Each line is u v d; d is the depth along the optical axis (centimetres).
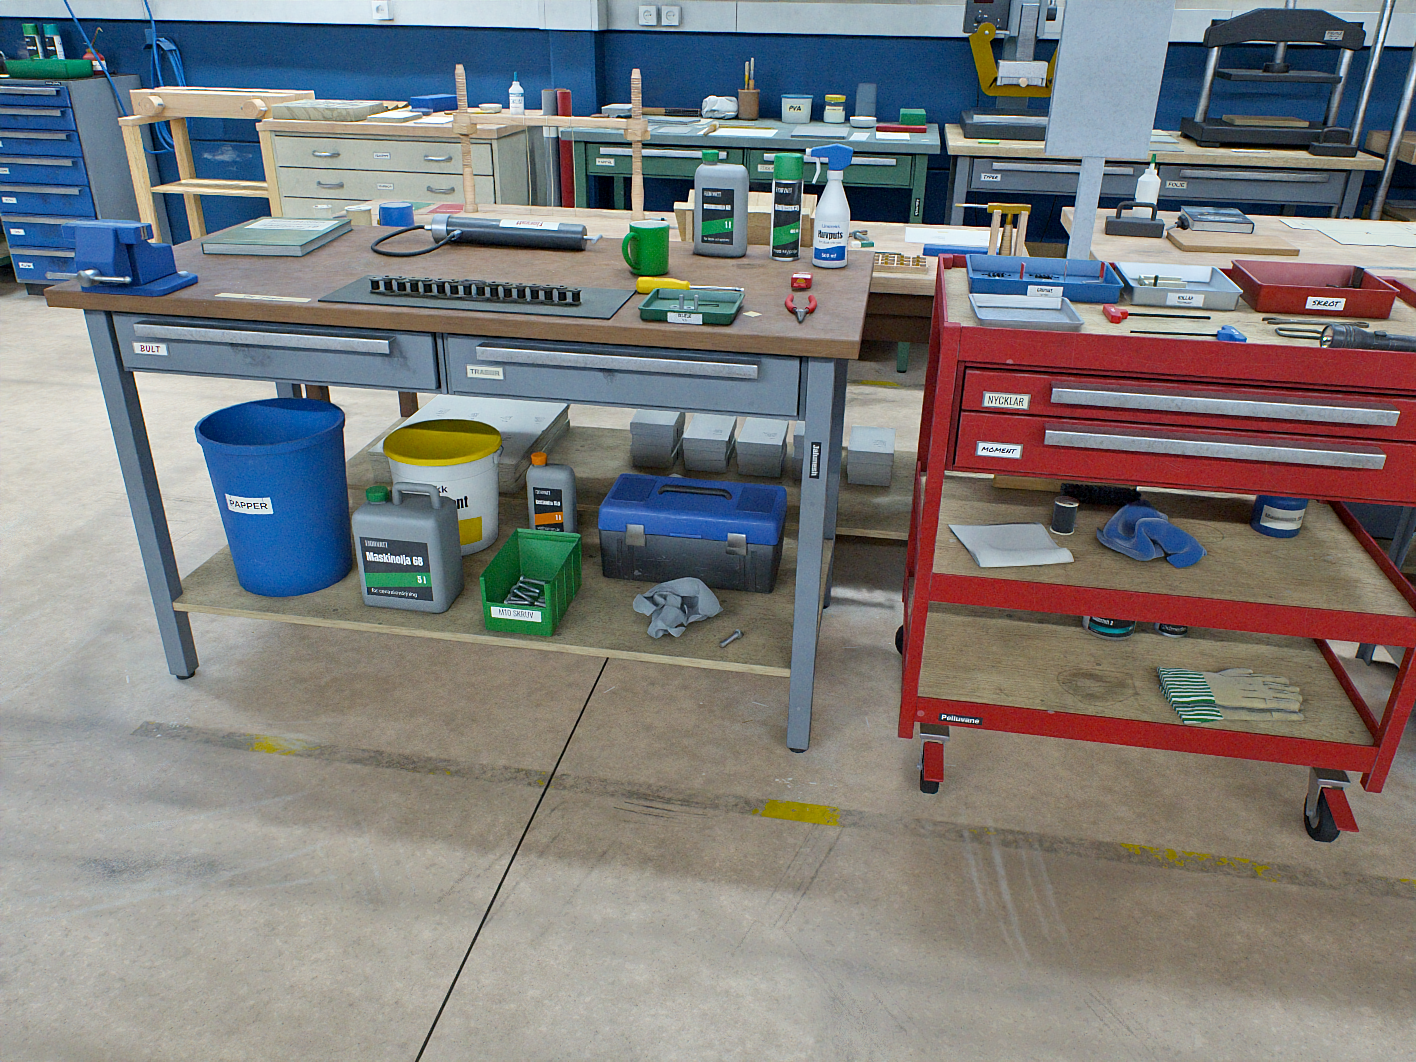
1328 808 197.2
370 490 228.0
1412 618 179.8
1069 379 172.5
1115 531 202.0
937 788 208.5
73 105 492.1
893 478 311.2
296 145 449.8
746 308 197.2
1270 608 183.3
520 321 188.8
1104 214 289.2
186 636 240.8
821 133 420.6
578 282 213.0
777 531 235.3
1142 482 179.3
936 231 296.0
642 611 225.7
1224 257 242.7
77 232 192.2
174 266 207.9
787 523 284.2
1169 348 167.9
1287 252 244.9
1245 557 204.1
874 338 263.4
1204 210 282.2
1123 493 222.7
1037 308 190.3
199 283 207.8
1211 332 180.1
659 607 227.6
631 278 216.6
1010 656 220.4
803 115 462.9
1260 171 394.8
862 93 459.9
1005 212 245.4
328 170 452.0
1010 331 170.9
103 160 511.6
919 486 225.2
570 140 428.8
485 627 226.4
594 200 500.6
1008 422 177.2
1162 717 202.4
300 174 454.8
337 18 498.5
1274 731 199.1
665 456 313.7
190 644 242.5
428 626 227.5
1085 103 219.9
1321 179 389.8
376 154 445.4
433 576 227.6
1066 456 178.0
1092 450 176.8
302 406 245.8
